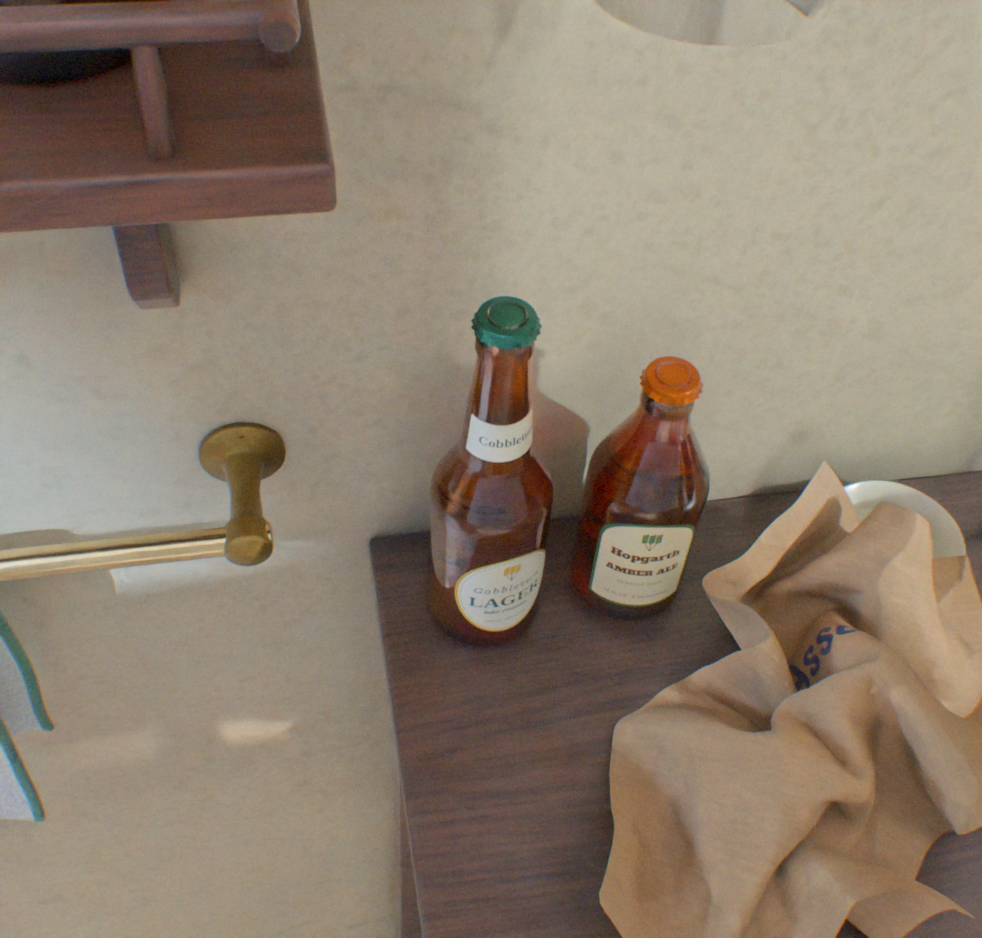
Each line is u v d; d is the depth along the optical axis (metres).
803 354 0.692
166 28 0.319
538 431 0.701
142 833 0.995
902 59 0.550
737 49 0.529
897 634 0.671
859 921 0.594
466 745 0.655
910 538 0.667
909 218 0.626
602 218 0.588
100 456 0.649
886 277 0.657
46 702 0.821
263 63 0.387
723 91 0.545
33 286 0.556
